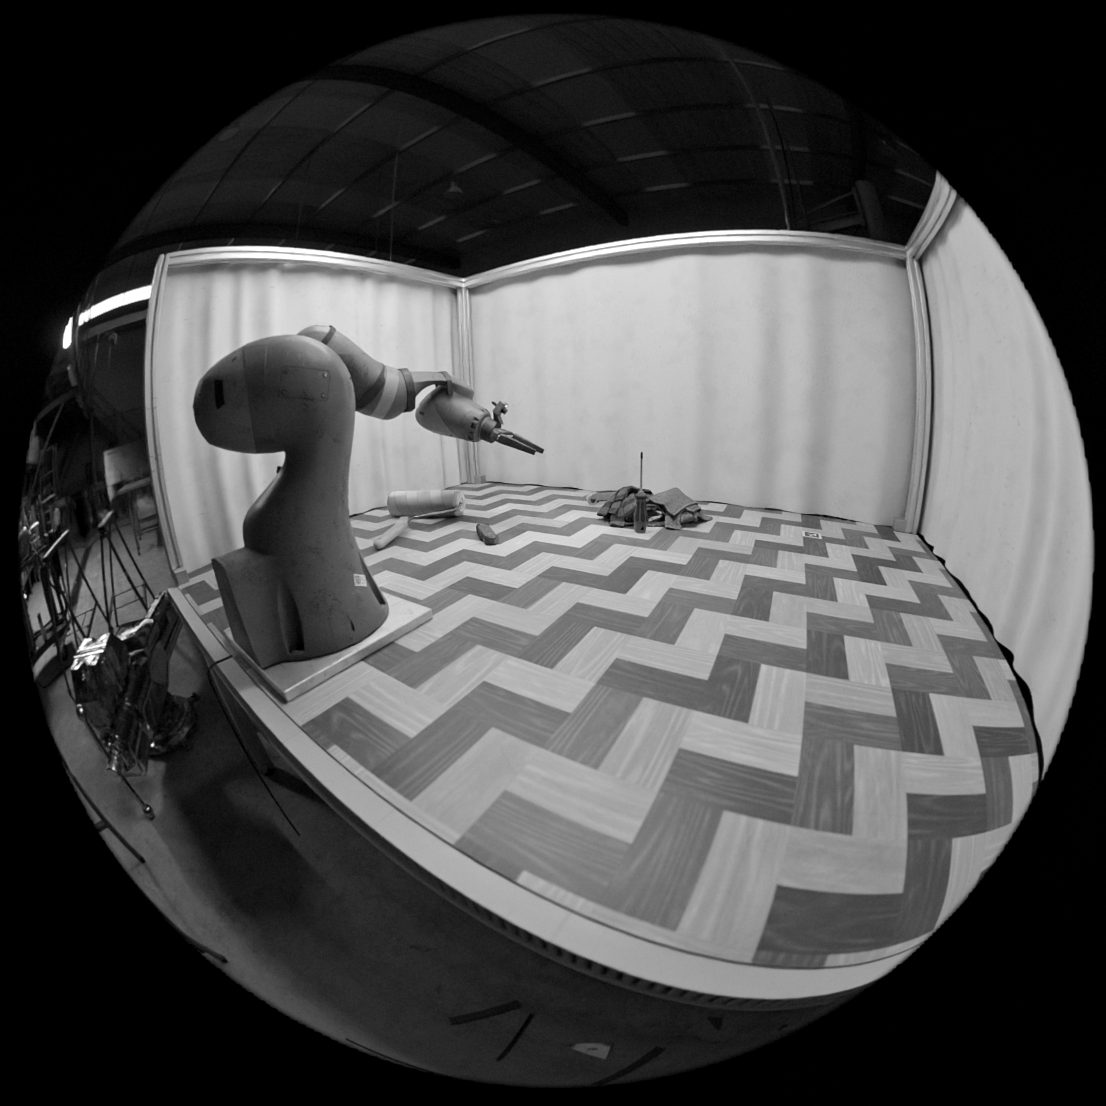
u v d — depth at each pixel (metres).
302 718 0.416
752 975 0.150
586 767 0.365
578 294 1.367
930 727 0.326
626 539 1.010
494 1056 0.320
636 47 2.234
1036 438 0.305
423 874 0.276
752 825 0.280
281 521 0.477
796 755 0.346
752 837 0.269
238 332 0.869
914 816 0.230
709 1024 0.371
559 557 0.908
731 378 1.211
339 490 0.535
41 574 1.124
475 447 1.790
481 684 0.495
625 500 1.133
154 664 1.083
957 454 0.707
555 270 1.378
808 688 0.441
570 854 0.275
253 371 0.405
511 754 0.384
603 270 1.285
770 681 0.465
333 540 0.534
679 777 0.344
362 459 1.367
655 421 1.394
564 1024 0.433
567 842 0.286
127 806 0.653
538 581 0.789
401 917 0.685
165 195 2.270
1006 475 0.446
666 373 1.309
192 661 1.611
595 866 0.263
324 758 0.365
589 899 0.235
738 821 0.287
